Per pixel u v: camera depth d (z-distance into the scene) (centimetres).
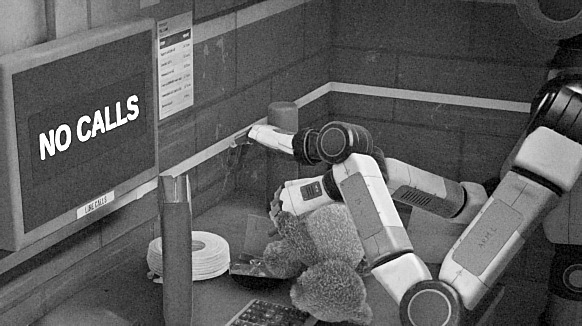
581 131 157.1
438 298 162.7
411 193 210.6
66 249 209.4
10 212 177.0
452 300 162.0
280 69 280.0
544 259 297.4
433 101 297.2
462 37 287.4
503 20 280.5
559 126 157.9
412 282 166.2
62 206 187.7
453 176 302.3
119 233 225.5
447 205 213.8
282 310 201.0
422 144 303.7
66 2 194.8
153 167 212.8
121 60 195.5
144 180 210.7
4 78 168.1
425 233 223.9
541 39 277.4
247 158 272.7
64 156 185.4
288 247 209.1
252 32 262.0
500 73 285.7
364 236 171.3
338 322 200.7
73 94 184.4
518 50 281.2
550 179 158.5
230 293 213.6
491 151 294.3
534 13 164.7
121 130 199.7
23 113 173.4
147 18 201.9
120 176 202.5
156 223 238.3
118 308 208.2
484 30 283.9
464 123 295.4
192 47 237.6
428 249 224.9
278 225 203.5
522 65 282.1
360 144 174.5
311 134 177.9
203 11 239.1
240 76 260.8
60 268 208.8
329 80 310.6
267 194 253.4
